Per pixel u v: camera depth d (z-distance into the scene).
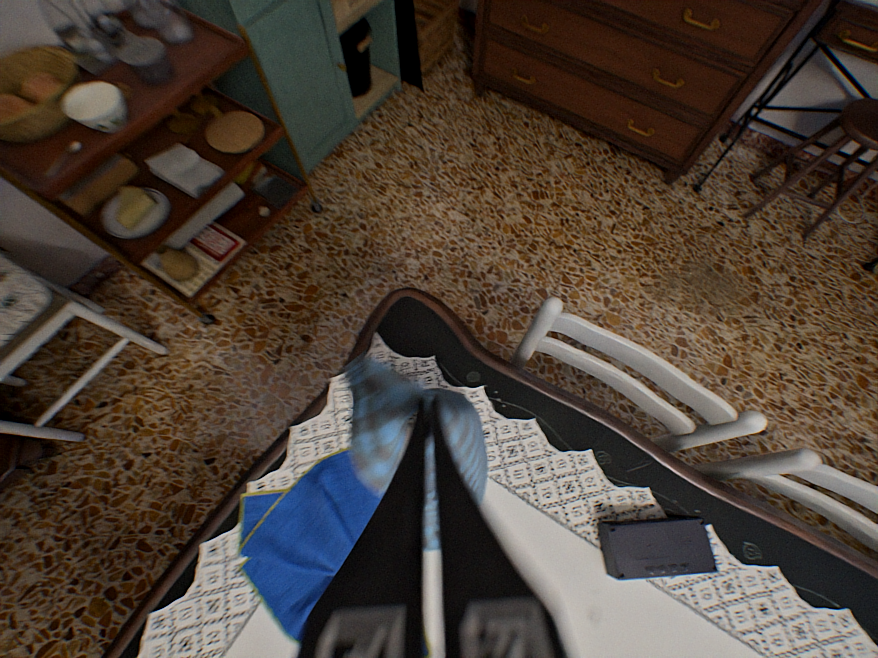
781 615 0.515
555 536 0.546
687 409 1.429
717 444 1.384
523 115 1.986
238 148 1.259
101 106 0.957
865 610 0.521
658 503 0.566
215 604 0.508
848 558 0.542
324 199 1.761
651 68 1.479
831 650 0.502
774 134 1.839
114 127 0.944
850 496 0.634
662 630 0.507
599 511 0.560
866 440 1.399
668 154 1.700
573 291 1.606
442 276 1.622
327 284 1.597
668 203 1.789
